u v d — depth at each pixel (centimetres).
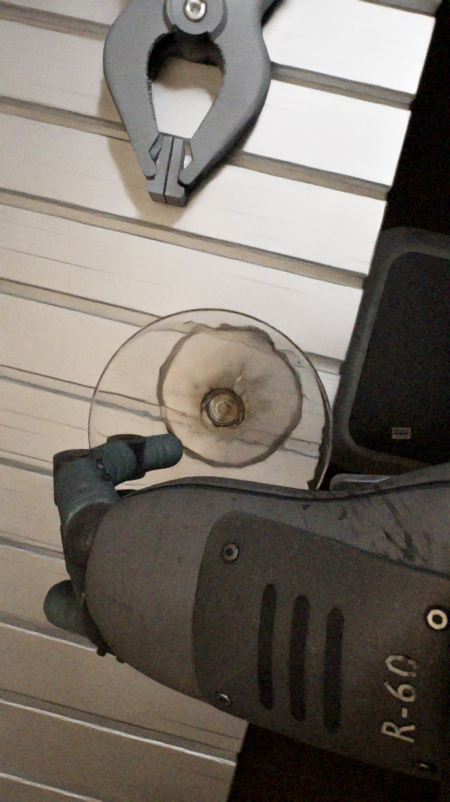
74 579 12.7
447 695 6.8
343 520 7.9
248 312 35.9
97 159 35.6
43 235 36.2
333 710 7.6
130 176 35.6
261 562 8.1
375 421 87.5
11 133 35.7
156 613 9.1
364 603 7.2
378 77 34.2
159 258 35.9
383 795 119.4
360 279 36.5
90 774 39.6
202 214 35.5
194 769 39.1
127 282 36.2
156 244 35.9
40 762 39.7
